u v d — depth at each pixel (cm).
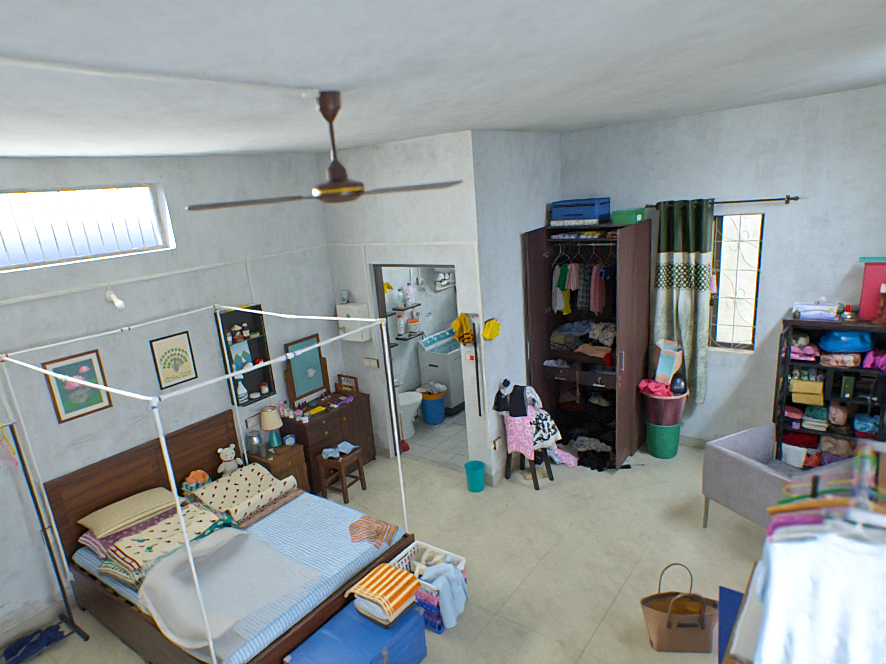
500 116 373.2
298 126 329.3
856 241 453.9
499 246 501.2
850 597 158.7
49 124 249.5
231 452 489.5
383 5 127.3
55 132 273.6
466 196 468.1
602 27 165.0
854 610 159.0
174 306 459.1
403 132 422.1
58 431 402.1
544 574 412.2
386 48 166.0
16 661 370.2
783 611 170.5
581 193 572.9
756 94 387.6
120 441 436.5
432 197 488.2
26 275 377.5
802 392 469.7
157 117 253.0
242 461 500.1
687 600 350.0
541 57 198.5
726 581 389.6
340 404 568.4
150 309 444.0
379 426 608.9
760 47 221.1
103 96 199.3
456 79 225.7
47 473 399.6
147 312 442.4
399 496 534.7
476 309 493.1
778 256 487.2
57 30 127.0
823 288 474.8
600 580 401.0
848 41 231.1
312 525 412.0
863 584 156.0
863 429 455.3
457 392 705.6
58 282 392.3
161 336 453.2
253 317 517.9
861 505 149.5
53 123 247.6
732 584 386.5
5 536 384.5
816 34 209.2
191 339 473.7
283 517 427.6
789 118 457.5
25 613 399.3
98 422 422.4
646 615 341.8
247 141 385.3
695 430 570.3
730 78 297.0
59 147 331.8
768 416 526.6
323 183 231.4
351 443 577.2
